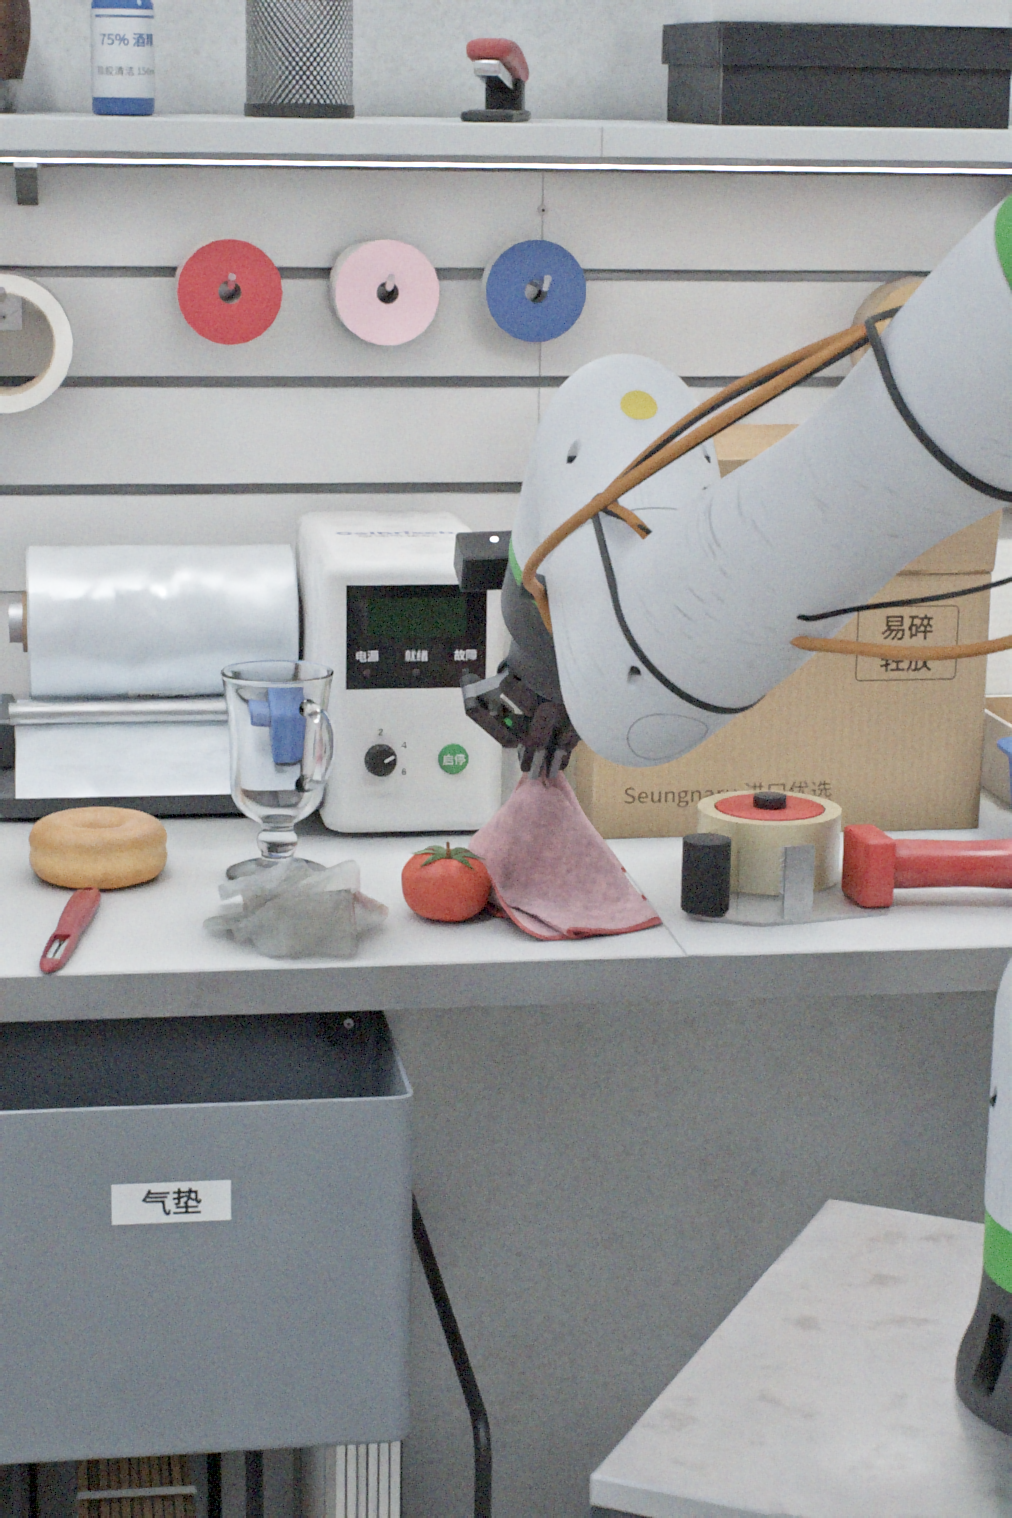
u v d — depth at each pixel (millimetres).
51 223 2269
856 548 1443
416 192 2306
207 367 2312
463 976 1824
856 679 2123
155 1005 1798
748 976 1853
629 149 2077
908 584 2113
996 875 1950
